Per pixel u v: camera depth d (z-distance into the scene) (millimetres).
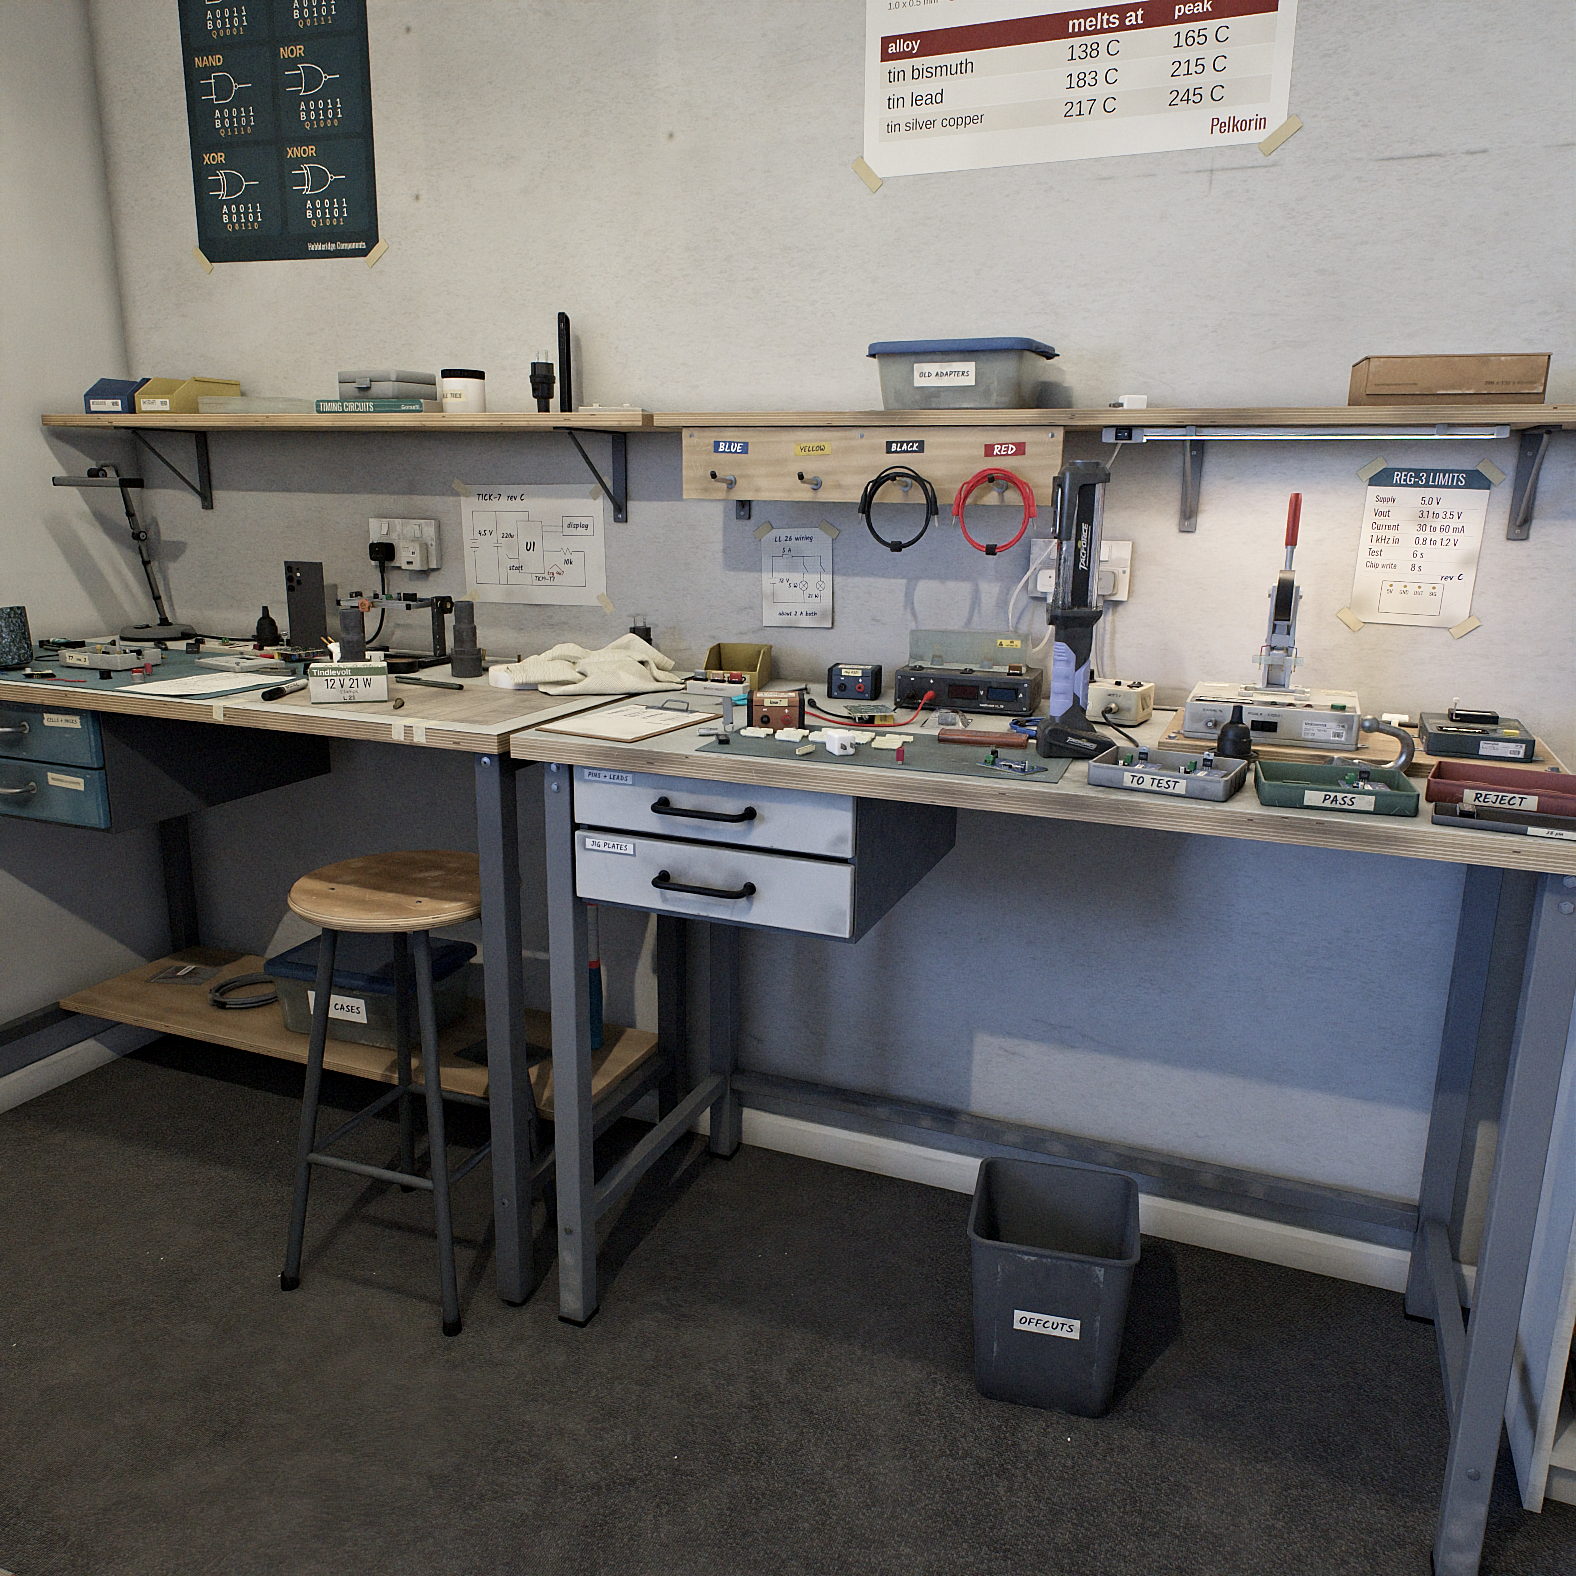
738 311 2030
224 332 2425
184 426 2256
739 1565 1444
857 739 1586
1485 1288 1344
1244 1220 2026
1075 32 1761
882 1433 1646
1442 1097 1803
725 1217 2119
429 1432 1637
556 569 2257
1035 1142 2064
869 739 1597
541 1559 1449
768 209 1977
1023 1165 1825
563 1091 1761
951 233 1881
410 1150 2151
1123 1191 1792
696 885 1605
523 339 2187
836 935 1545
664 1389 1719
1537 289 1625
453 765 2440
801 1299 1911
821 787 1473
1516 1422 1626
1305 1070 1947
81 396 2447
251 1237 2048
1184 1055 2014
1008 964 2094
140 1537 1474
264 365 2406
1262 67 1686
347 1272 1961
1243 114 1706
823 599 2075
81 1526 1488
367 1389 1712
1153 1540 1488
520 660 2156
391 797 2515
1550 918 1245
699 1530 1491
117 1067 2624
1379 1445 1642
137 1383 1720
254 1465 1581
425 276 2233
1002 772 1445
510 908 1739
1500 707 1741
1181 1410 1696
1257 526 1808
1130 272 1800
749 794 1548
